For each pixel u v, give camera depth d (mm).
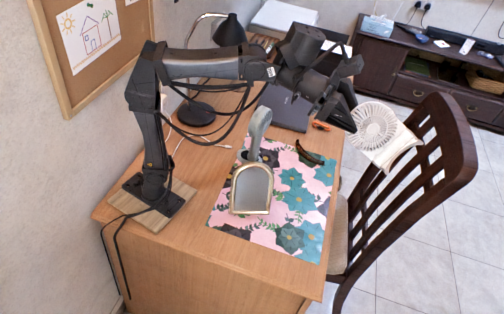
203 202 1015
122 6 806
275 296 952
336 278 1299
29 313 840
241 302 1047
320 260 928
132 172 1062
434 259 1873
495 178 2439
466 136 907
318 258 931
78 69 723
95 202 984
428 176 972
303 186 1115
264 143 1241
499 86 2659
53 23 621
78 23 681
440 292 1734
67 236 898
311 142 1283
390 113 709
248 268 883
